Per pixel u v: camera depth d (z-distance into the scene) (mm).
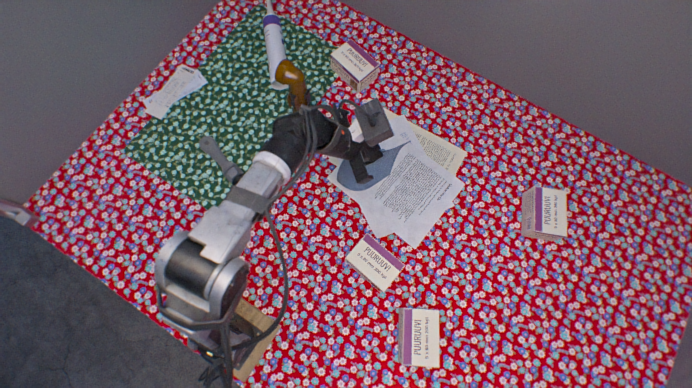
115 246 833
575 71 821
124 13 819
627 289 827
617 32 701
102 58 832
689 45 650
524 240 857
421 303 809
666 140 837
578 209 883
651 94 766
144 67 947
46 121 797
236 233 428
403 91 974
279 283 816
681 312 814
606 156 928
